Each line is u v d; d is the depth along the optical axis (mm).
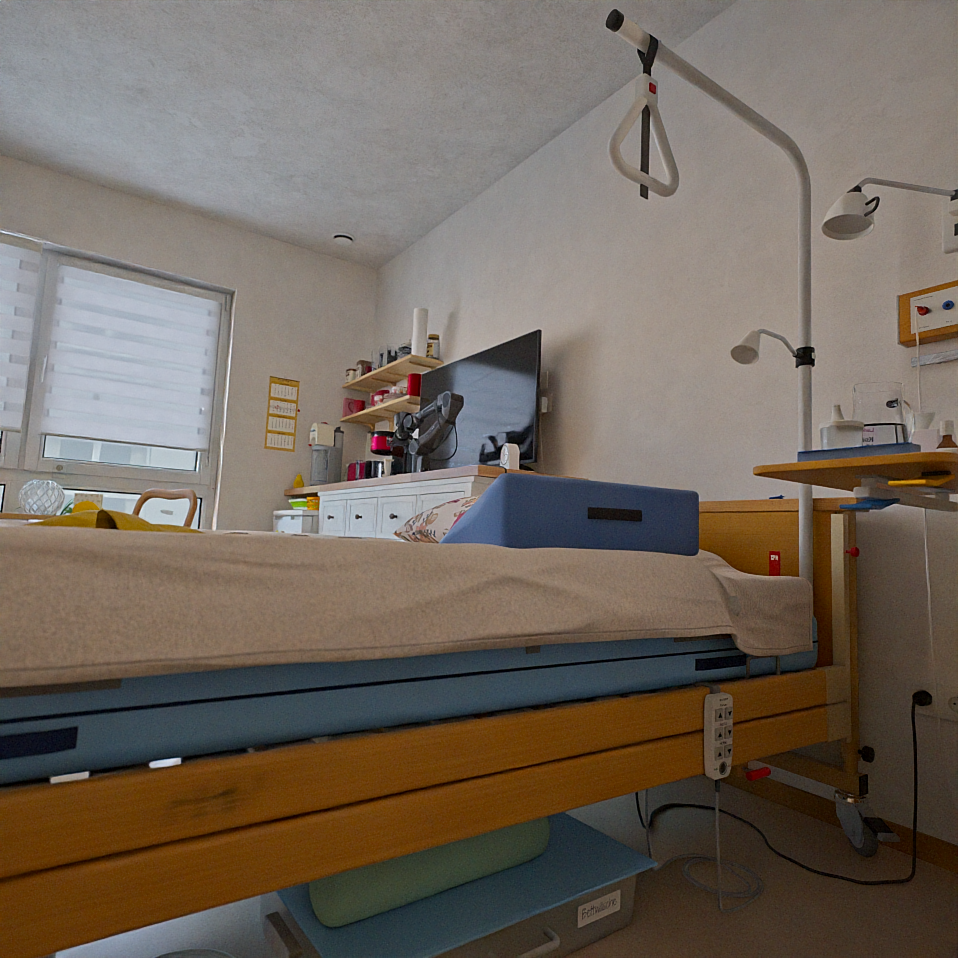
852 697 1600
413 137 3057
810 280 1752
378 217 3835
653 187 1404
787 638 1477
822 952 1161
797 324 1931
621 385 2507
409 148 3144
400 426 2950
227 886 740
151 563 720
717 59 2273
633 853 1251
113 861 681
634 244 2521
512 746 983
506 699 1043
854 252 1813
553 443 2812
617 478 2478
